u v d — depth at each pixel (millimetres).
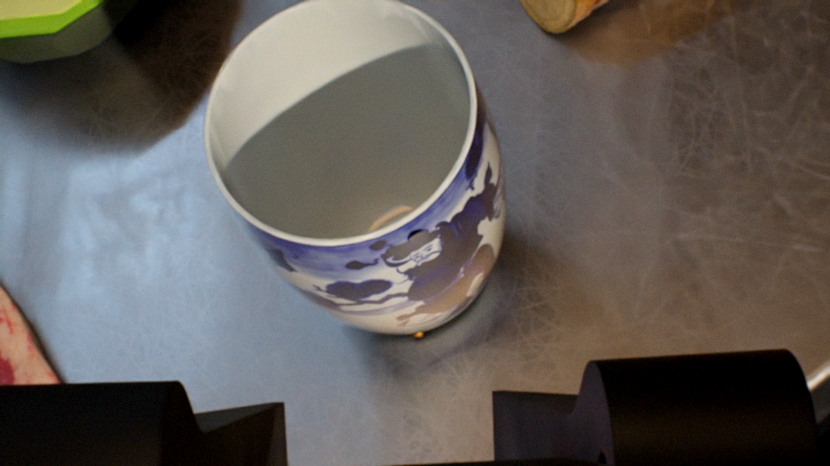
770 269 504
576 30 537
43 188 548
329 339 517
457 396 506
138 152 547
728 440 208
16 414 210
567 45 536
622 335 504
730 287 504
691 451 208
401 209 519
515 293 513
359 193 517
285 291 524
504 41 540
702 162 517
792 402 209
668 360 214
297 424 510
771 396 210
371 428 507
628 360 214
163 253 534
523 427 259
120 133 550
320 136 499
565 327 507
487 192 454
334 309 470
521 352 507
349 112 497
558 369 504
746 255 506
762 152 515
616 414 209
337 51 476
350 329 517
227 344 522
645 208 515
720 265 506
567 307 509
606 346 504
